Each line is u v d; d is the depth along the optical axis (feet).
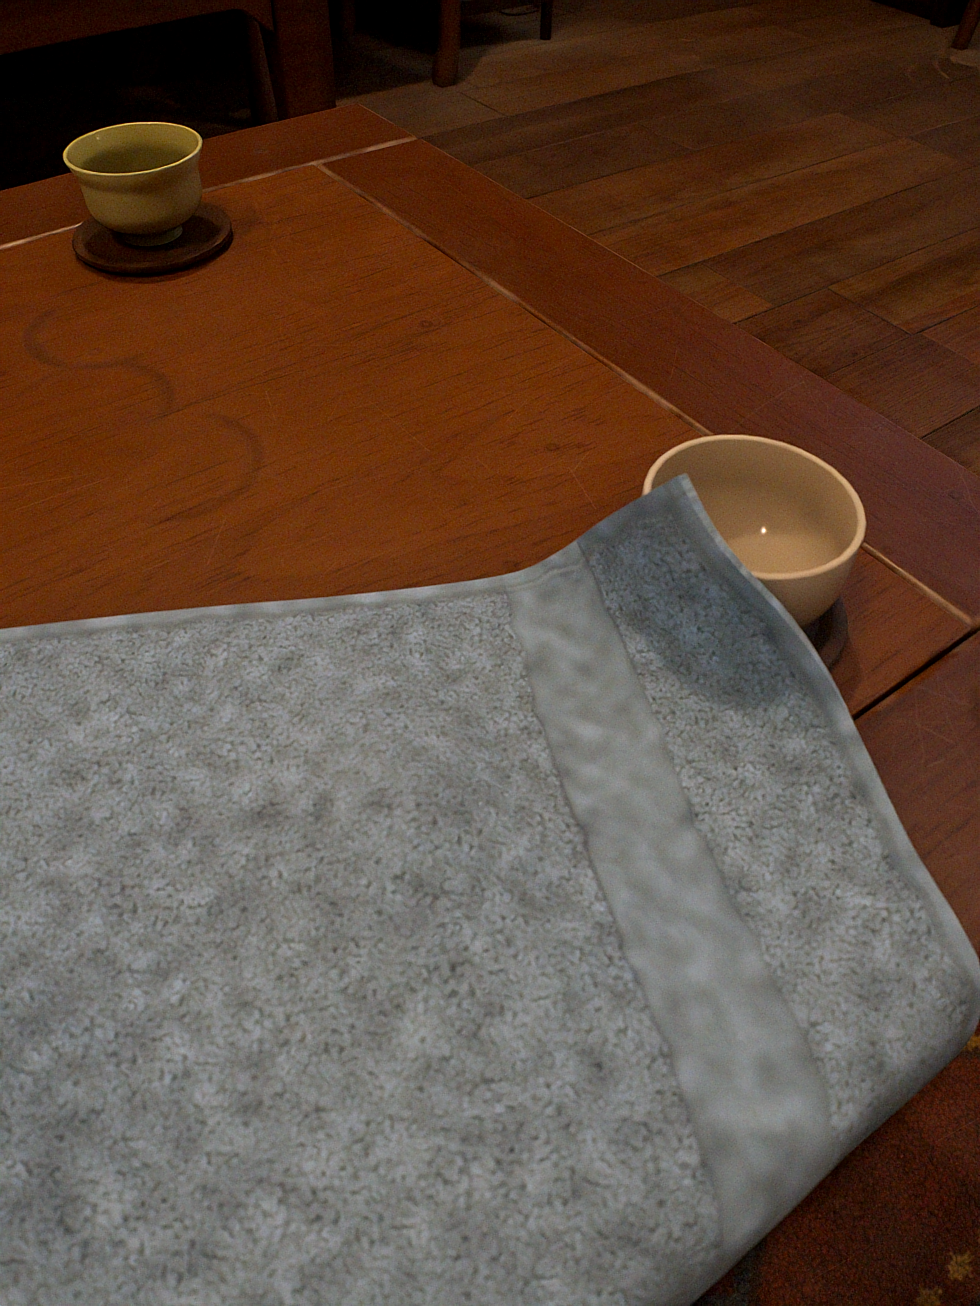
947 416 3.747
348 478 1.185
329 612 1.017
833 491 0.972
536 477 1.194
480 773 0.846
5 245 1.579
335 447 1.225
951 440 3.642
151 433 1.238
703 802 0.872
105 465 1.193
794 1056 0.712
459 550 1.104
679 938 0.776
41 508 1.137
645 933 0.773
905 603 1.065
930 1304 1.779
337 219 1.652
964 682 0.989
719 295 4.321
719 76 6.302
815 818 0.859
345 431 1.248
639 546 0.911
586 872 0.800
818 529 1.012
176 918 0.785
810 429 1.274
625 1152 0.657
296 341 1.389
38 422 1.250
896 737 0.941
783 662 0.882
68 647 0.977
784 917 0.797
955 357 4.038
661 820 0.856
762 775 0.885
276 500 1.155
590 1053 0.695
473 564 1.089
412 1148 0.662
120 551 1.091
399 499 1.160
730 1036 0.719
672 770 0.894
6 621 1.016
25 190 1.717
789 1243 1.849
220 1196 0.650
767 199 5.022
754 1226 0.666
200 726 0.915
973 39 7.143
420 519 1.137
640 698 0.945
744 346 1.407
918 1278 1.808
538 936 0.743
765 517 1.051
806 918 0.797
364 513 1.142
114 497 1.153
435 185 1.749
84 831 0.837
